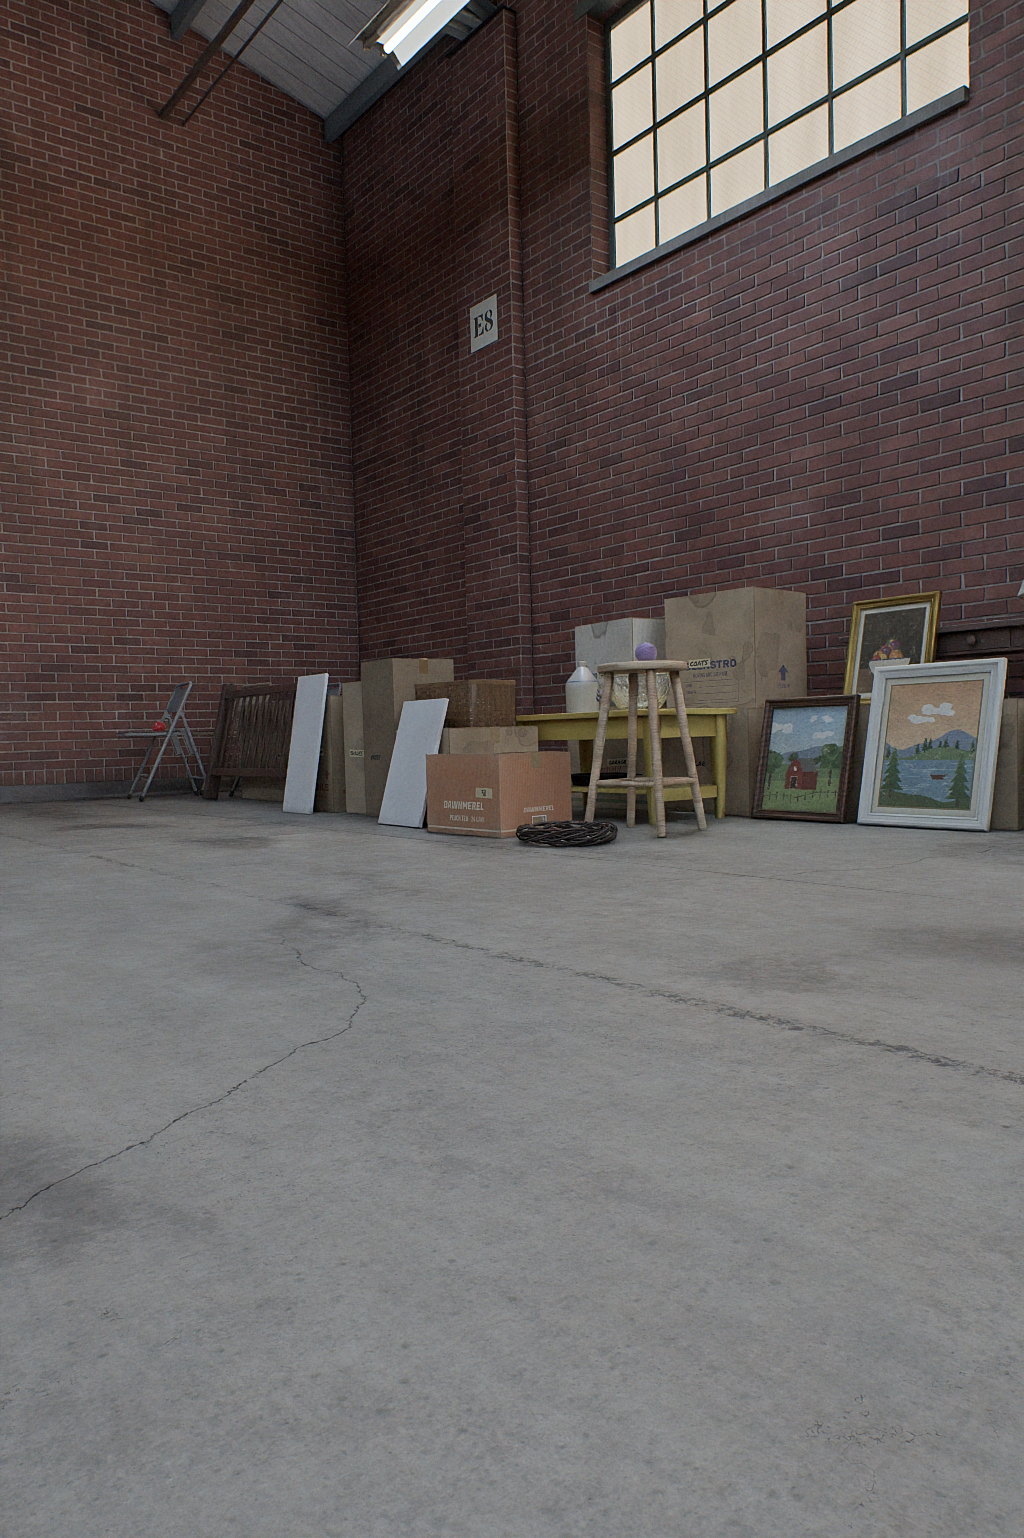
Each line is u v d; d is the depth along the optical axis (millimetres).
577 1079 1147
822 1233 783
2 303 7208
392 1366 632
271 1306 703
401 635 8399
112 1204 866
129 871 3157
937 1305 682
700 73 5944
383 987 1595
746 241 5553
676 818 4518
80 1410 598
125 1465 551
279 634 8497
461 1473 538
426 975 1668
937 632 4273
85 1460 556
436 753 4406
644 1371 620
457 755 4035
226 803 6572
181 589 8003
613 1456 548
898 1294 696
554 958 1768
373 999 1523
